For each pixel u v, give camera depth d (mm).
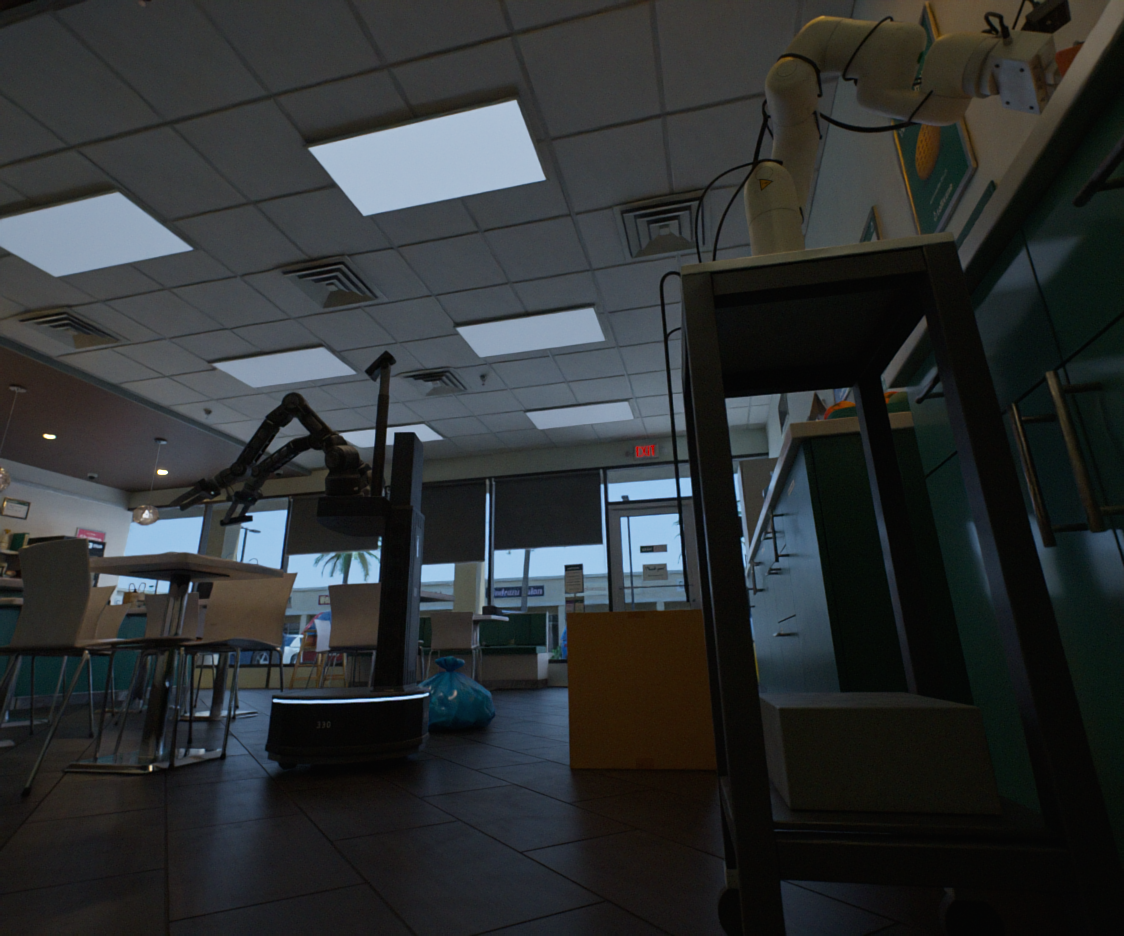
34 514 8372
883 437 999
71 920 964
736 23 2678
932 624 1299
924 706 658
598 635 2247
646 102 3058
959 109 939
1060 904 951
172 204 3697
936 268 736
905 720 651
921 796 628
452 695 3243
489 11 2612
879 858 574
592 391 6460
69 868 1206
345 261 4228
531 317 4975
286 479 9151
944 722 644
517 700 5200
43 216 3751
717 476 711
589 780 1928
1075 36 1247
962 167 1769
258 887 1086
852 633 1331
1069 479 693
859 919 912
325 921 941
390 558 2481
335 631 3633
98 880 1136
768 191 974
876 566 1359
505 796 1736
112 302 4701
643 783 1870
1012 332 784
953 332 709
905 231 2288
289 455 2876
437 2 2573
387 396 2812
